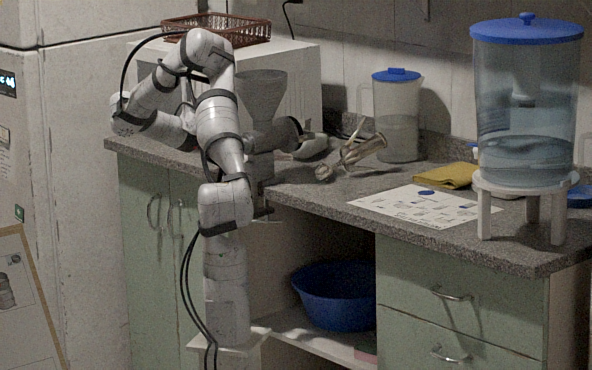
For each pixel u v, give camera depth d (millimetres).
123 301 4279
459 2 3564
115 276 4243
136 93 3279
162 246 3955
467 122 3628
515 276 2970
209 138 2977
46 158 4022
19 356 2131
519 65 2956
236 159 2936
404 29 3731
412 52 3726
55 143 4018
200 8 4379
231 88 3076
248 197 2877
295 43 3869
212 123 2985
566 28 2919
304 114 3861
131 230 4060
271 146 3484
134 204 4020
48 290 4095
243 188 2881
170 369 4055
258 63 3718
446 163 3641
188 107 3452
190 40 3122
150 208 3893
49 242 4067
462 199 3336
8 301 2147
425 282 3182
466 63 3589
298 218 3835
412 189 3427
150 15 4149
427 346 3219
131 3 4097
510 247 2998
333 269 3883
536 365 2974
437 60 3664
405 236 3141
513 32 2887
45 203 4034
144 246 4025
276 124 3542
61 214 4076
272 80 3401
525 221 3164
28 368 2133
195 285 3871
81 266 4156
